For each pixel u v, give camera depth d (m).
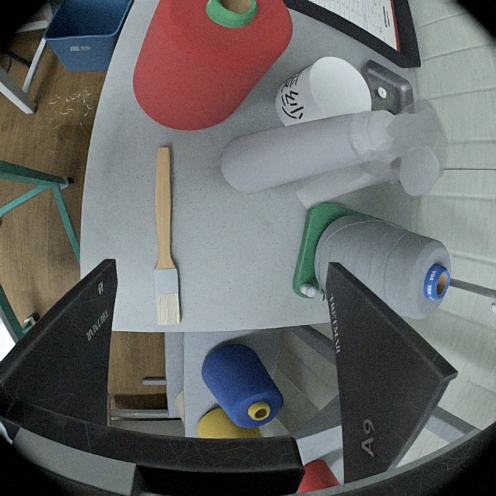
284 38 0.171
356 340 0.081
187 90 0.202
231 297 0.357
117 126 0.278
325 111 0.275
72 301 0.065
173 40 0.148
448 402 0.342
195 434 0.565
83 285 0.075
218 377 0.476
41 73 0.771
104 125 0.272
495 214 0.313
